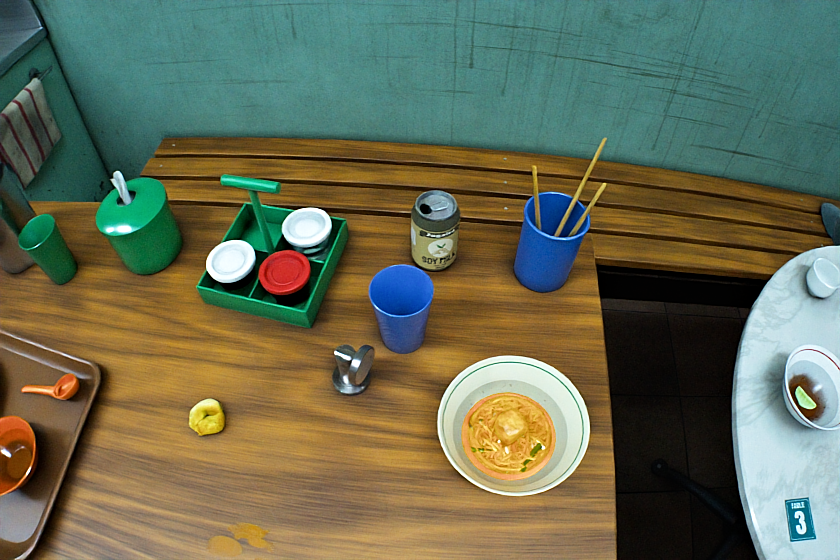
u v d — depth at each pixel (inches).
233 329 27.92
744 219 50.62
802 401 24.74
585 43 44.26
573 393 23.26
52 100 47.69
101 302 28.64
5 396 24.06
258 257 29.82
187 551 20.42
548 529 21.87
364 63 48.32
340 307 28.99
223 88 51.26
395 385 26.25
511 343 27.85
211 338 27.52
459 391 23.78
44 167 48.49
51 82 46.80
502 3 42.03
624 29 42.41
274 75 49.84
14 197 27.40
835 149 48.20
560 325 28.57
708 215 50.77
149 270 29.63
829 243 49.17
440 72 48.59
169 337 27.42
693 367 59.49
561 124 52.18
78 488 21.55
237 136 56.69
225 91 51.58
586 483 23.19
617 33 42.88
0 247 27.54
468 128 53.85
